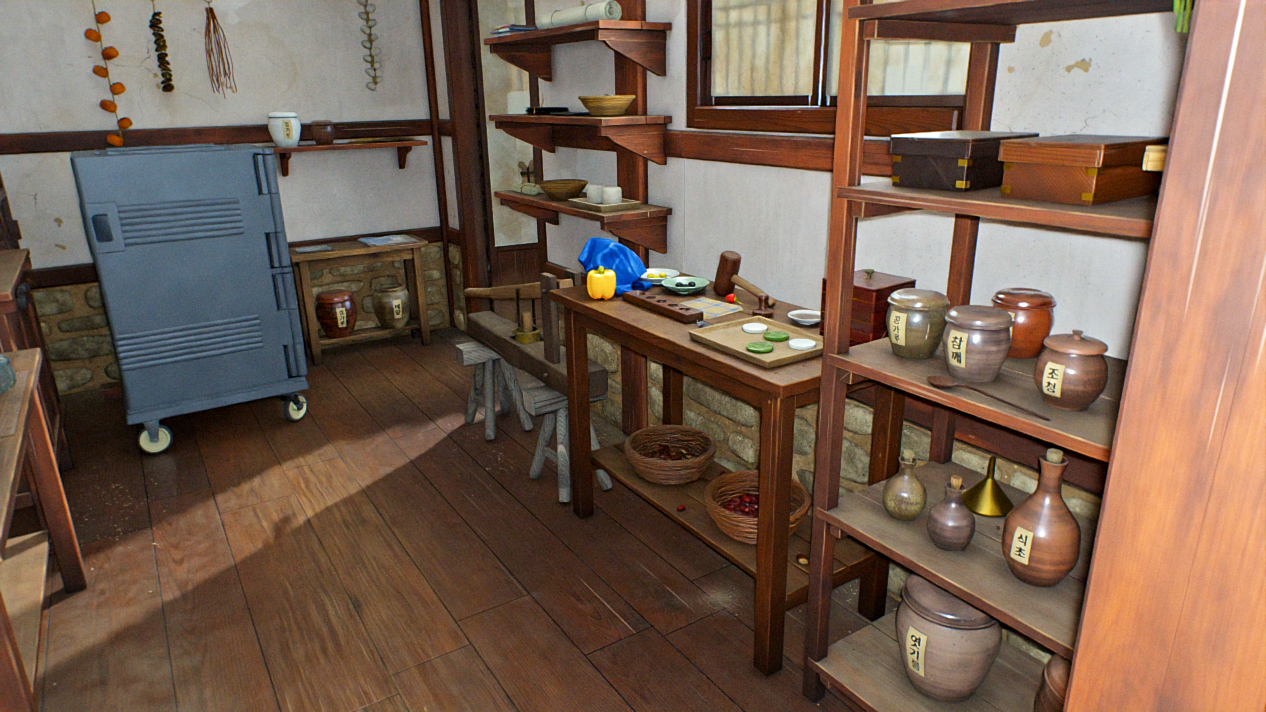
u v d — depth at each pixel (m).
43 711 1.921
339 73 4.339
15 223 3.600
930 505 1.753
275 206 3.281
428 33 4.484
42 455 2.253
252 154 3.198
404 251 4.481
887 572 2.161
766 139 2.371
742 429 2.733
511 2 4.359
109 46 3.697
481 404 3.445
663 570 2.439
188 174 3.094
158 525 2.753
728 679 1.982
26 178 3.718
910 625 1.707
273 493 2.961
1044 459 1.441
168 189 3.070
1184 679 0.657
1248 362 0.577
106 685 2.002
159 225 3.084
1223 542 0.613
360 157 4.509
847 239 1.556
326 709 1.910
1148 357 0.634
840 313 1.600
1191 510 0.628
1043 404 1.355
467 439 3.393
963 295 1.814
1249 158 0.554
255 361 3.404
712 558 2.496
